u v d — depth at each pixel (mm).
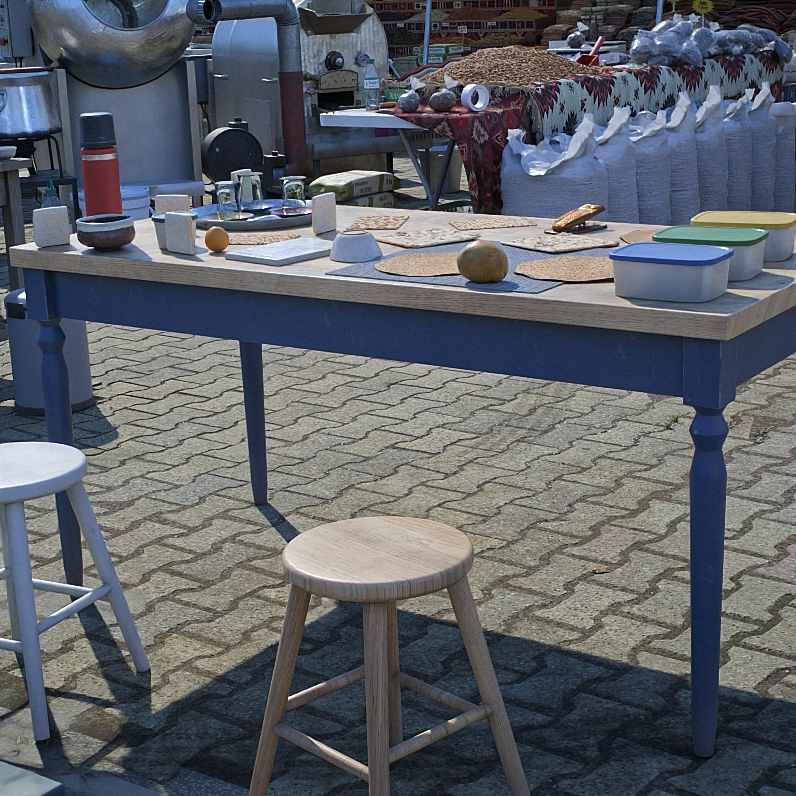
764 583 3321
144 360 5517
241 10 7942
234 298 2962
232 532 3754
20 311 4762
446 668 2978
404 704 2837
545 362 2600
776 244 2747
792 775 2532
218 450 4420
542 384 4995
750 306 2420
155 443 4513
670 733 2687
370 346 2803
